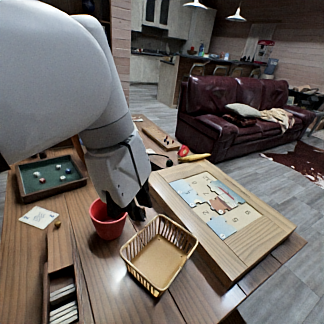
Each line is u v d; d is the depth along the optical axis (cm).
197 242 49.0
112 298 43.2
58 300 40.1
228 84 262.9
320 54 444.4
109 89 14.4
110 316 40.4
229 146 231.3
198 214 63.1
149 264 50.5
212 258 49.7
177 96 421.1
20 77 8.6
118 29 271.4
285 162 275.0
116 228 51.8
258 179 228.0
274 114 290.3
